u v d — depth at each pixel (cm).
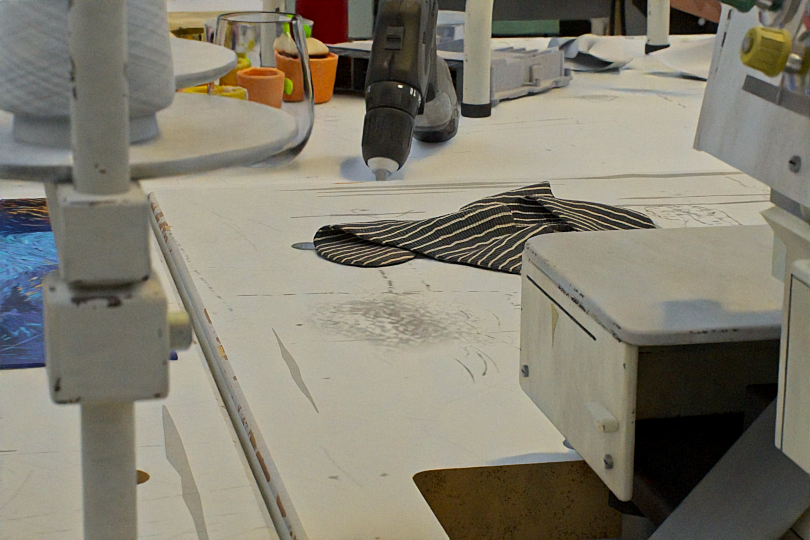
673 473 84.8
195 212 144.5
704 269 87.2
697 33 368.8
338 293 123.3
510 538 94.8
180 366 108.3
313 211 145.3
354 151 173.6
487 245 133.8
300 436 97.4
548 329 89.1
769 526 72.2
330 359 109.8
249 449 98.4
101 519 59.5
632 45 239.6
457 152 173.7
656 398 91.3
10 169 58.3
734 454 77.3
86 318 56.8
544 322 89.7
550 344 88.9
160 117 67.7
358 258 130.3
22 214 142.0
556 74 209.2
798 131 70.1
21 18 61.7
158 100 63.2
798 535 73.6
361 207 146.8
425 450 95.6
